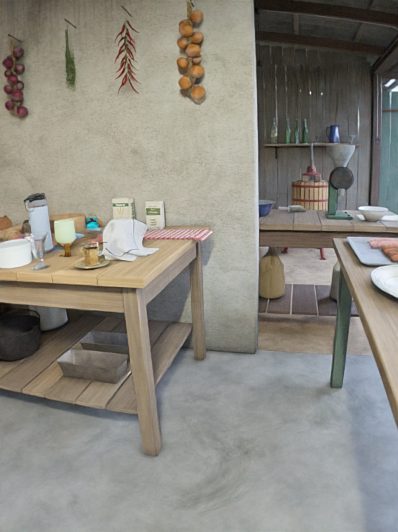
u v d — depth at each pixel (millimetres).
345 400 1702
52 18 1883
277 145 4485
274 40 3701
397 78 4285
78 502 1177
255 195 1931
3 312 2283
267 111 4575
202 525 1092
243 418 1627
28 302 1352
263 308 2360
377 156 4374
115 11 1800
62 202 2201
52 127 2077
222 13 1693
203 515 1131
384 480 1209
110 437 1520
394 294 904
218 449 1442
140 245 1519
